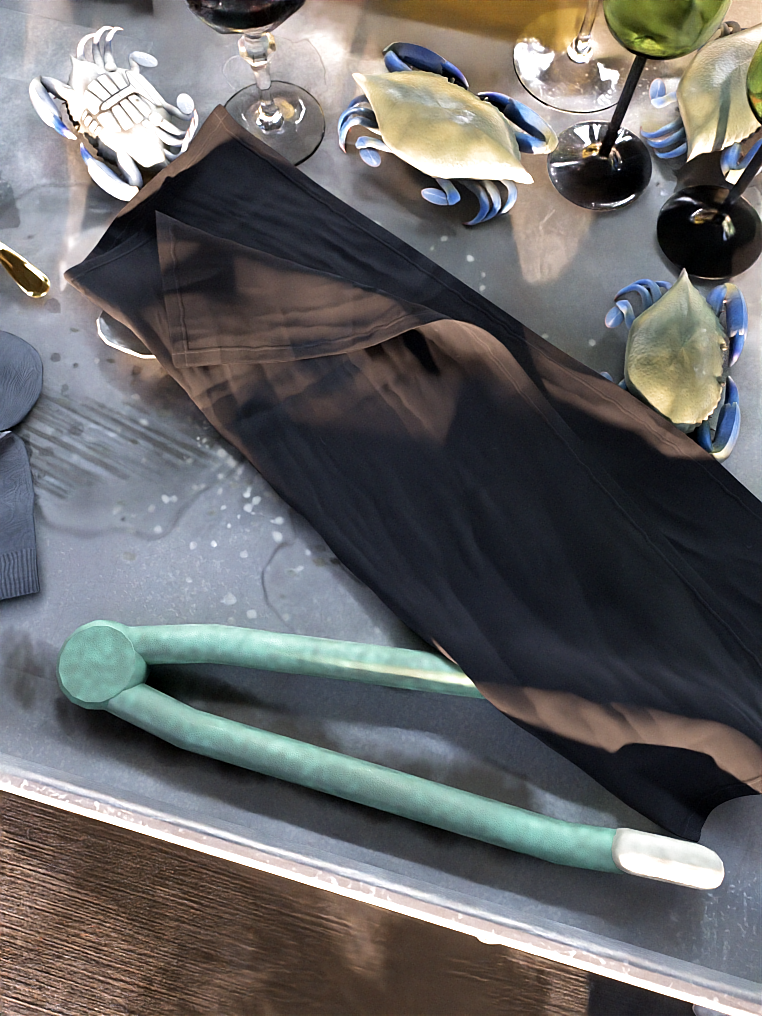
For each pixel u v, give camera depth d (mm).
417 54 565
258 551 493
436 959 1205
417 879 440
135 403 519
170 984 1198
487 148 532
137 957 1207
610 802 455
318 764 439
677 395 487
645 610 479
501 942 407
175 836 418
